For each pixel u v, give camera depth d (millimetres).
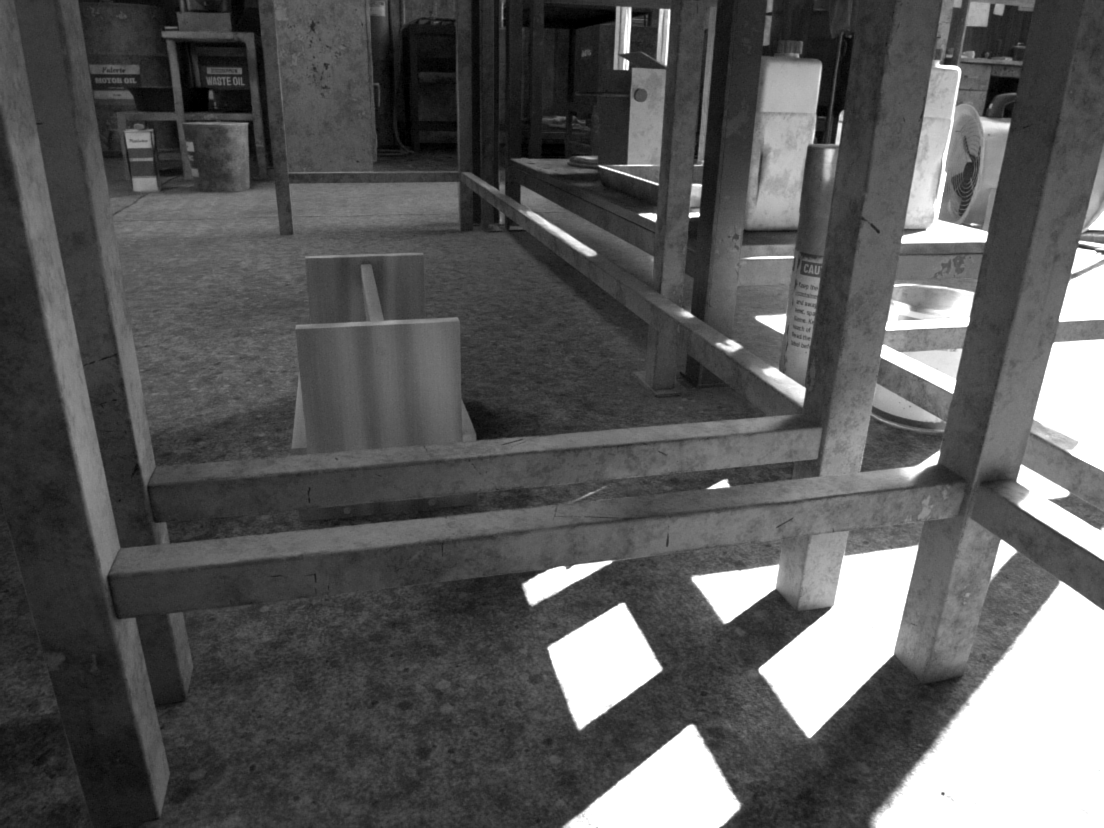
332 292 1105
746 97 1097
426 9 5692
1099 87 470
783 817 512
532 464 599
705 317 1207
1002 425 549
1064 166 484
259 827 495
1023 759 559
